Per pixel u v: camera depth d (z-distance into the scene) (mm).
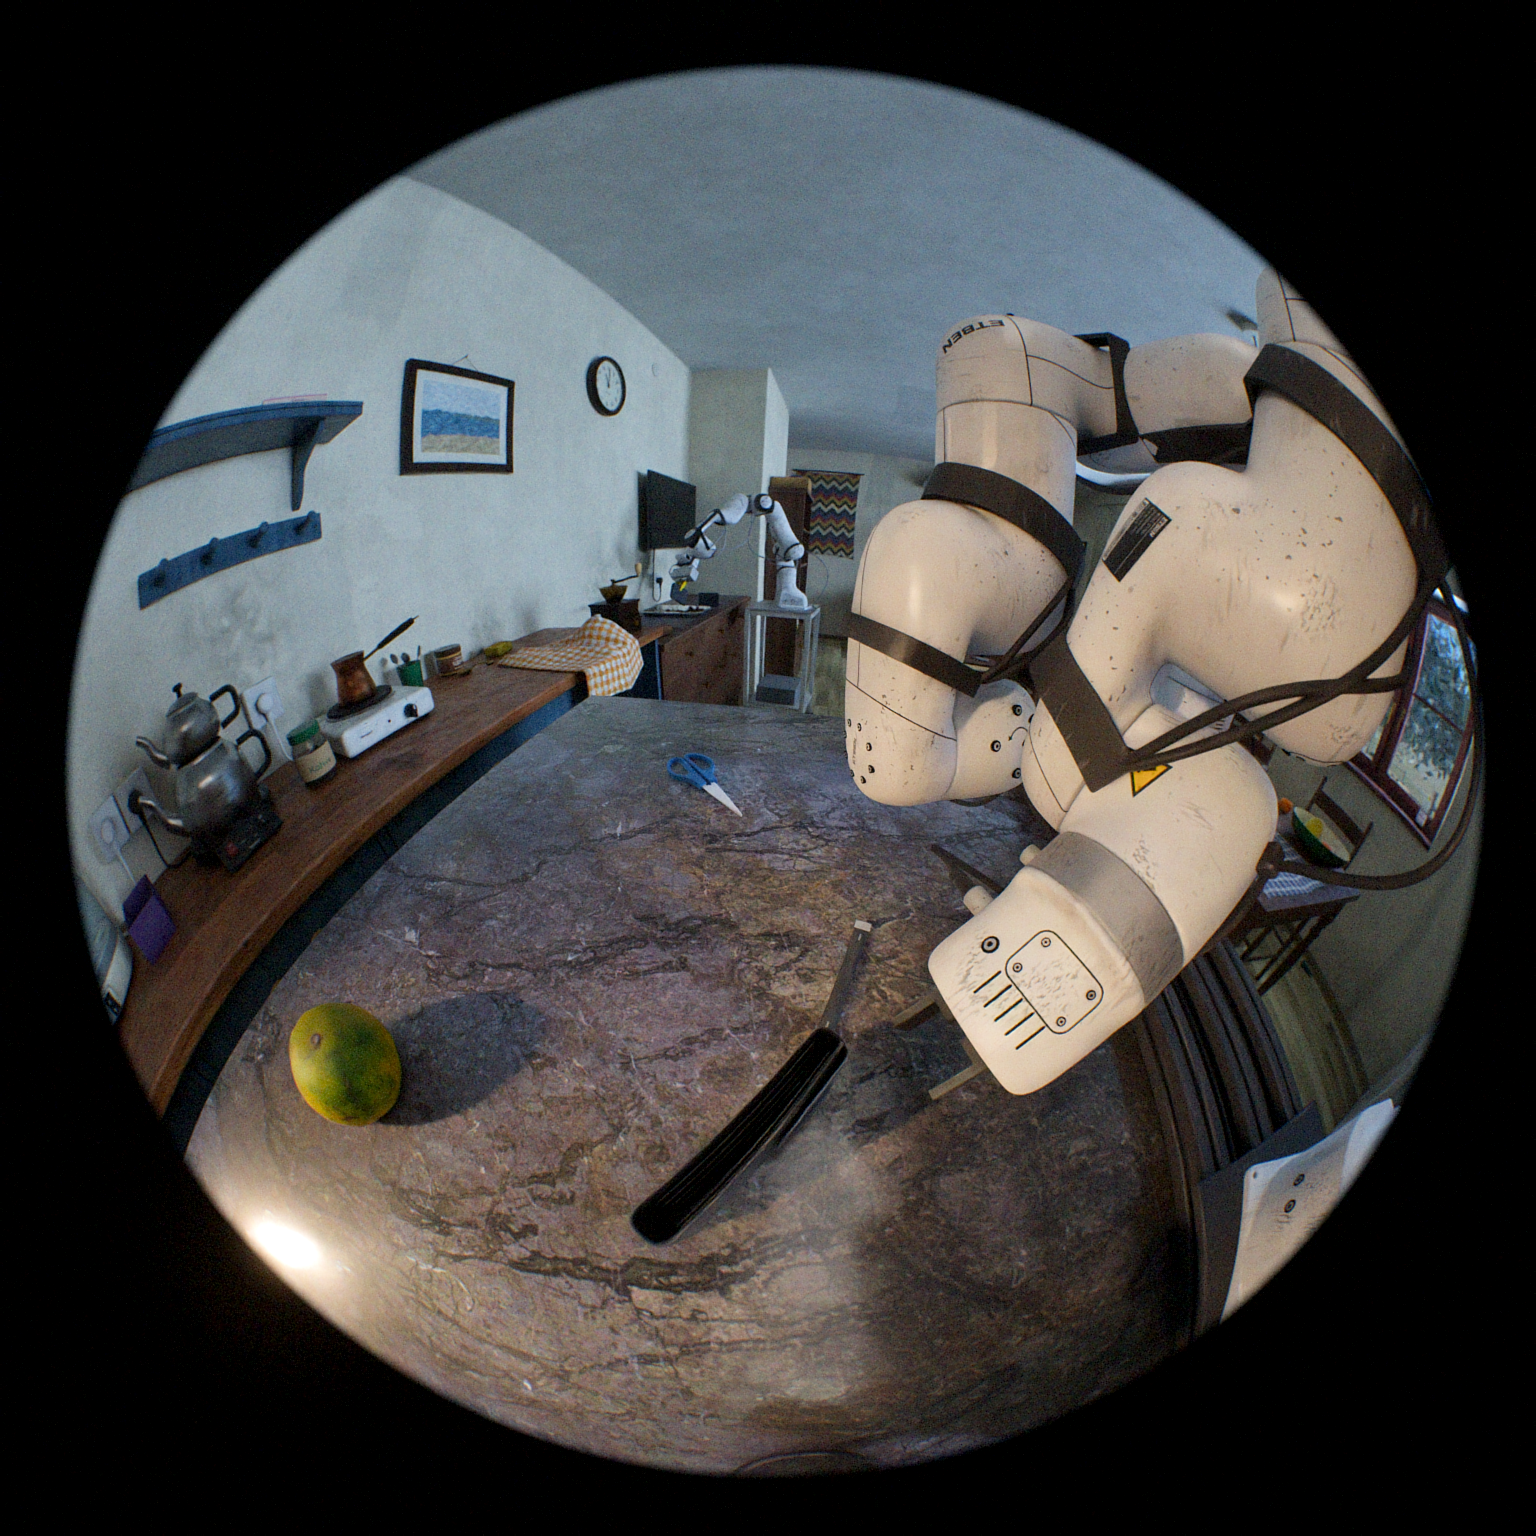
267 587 331
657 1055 198
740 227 545
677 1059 198
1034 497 137
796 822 400
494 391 700
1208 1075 130
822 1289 86
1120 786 115
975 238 435
